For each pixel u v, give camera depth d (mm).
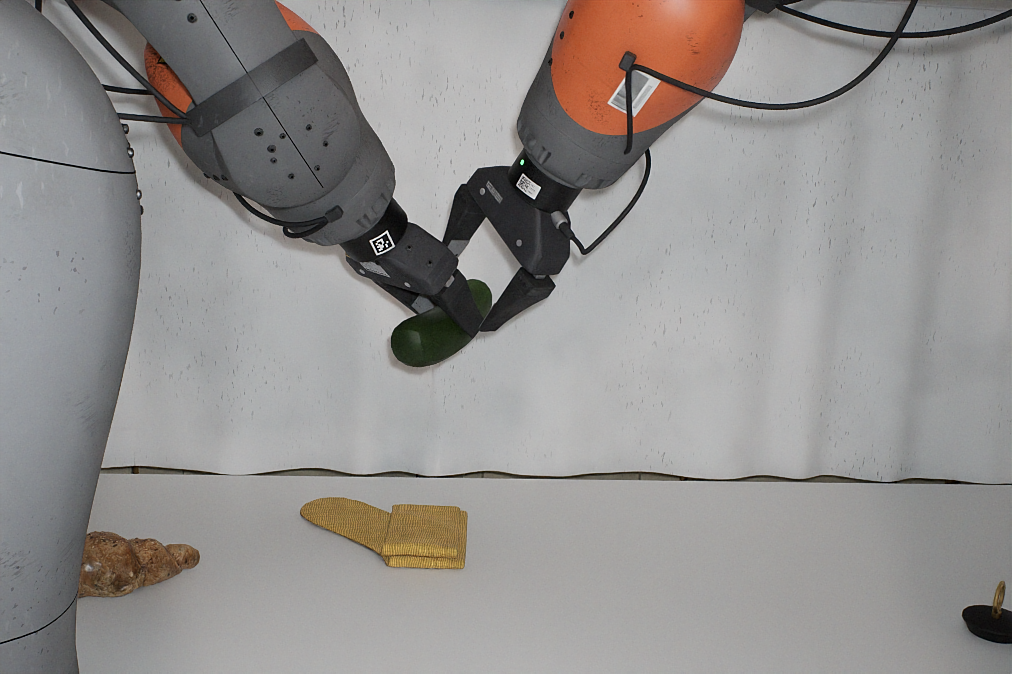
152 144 1167
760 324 1276
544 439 1276
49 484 407
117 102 1154
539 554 1071
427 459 1262
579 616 951
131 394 1228
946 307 1299
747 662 889
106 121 409
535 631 921
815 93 1226
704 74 811
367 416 1245
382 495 1199
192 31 707
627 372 1283
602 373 1276
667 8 773
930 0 1168
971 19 1223
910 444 1331
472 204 975
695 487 1274
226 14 709
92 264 398
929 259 1276
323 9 1155
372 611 940
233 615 921
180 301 1203
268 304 1209
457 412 1259
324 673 840
